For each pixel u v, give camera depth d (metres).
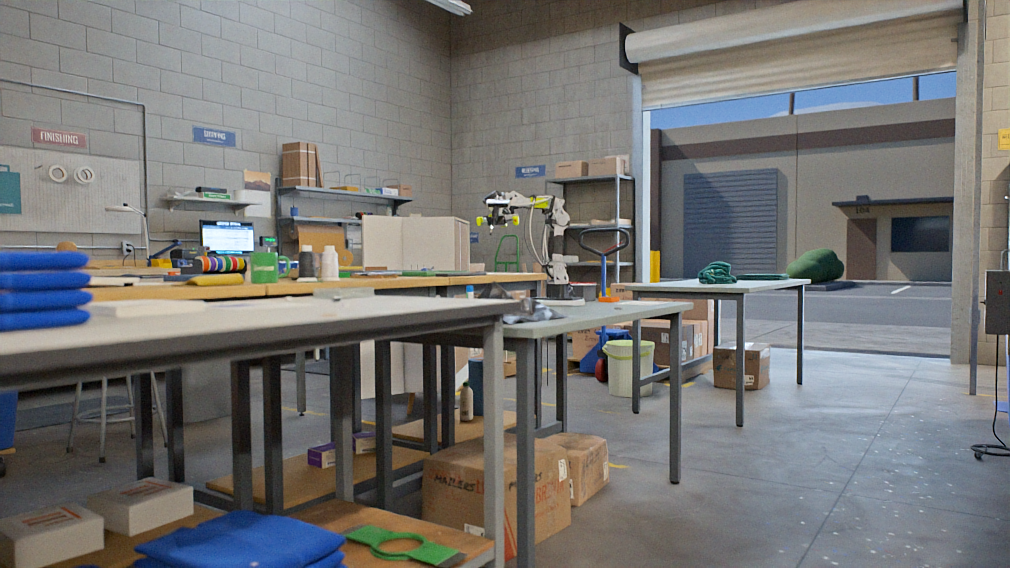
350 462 2.238
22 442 3.795
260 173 7.018
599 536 2.474
